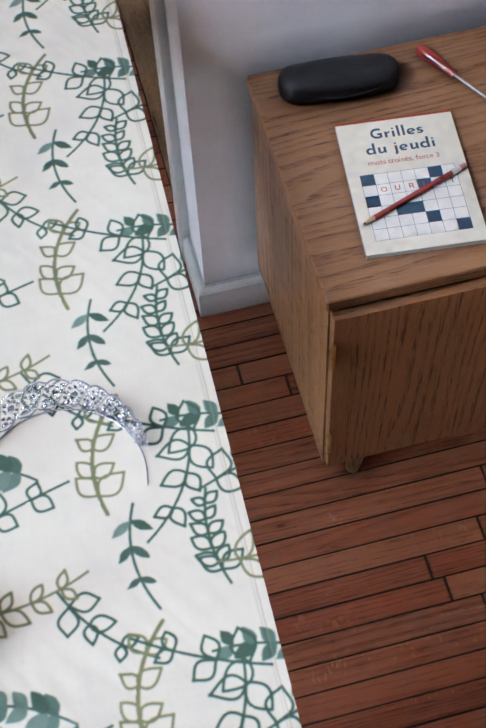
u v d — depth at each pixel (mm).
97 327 1221
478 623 1885
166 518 1116
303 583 1925
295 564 1942
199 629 1062
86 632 1064
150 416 1169
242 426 2068
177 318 1224
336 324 1545
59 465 1145
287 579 1929
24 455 1152
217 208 1971
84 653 1054
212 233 2019
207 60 1707
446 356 1678
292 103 1690
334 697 1834
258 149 1793
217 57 1707
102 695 1036
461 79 1695
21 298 1241
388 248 1554
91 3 1449
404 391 1729
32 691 1039
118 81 1386
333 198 1605
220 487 1130
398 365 1666
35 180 1317
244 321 2173
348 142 1643
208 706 1029
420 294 1555
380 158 1628
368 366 1648
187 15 1633
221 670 1044
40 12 1444
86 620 1069
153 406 1174
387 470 2020
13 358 1206
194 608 1072
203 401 1176
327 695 1836
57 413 1173
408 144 1638
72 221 1288
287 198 1620
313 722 1817
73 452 1152
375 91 1674
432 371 1702
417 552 1946
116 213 1292
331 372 1641
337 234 1576
